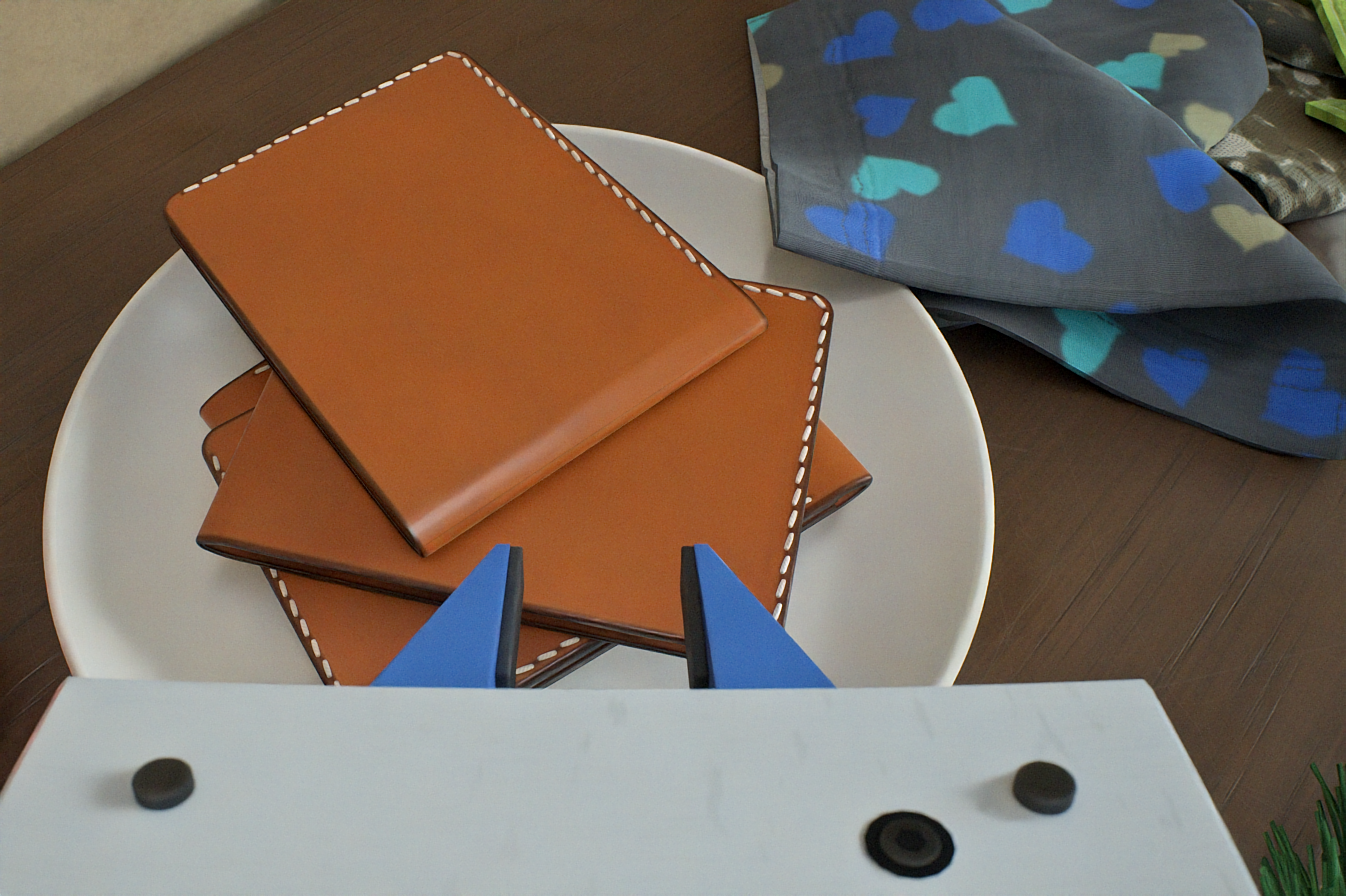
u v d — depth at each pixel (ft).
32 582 0.859
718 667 0.509
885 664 0.773
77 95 1.204
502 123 0.928
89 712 0.397
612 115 1.155
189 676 0.786
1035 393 0.950
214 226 0.884
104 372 0.891
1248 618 0.825
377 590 0.762
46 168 1.131
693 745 0.380
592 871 0.334
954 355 0.974
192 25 1.262
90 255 1.057
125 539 0.842
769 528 0.746
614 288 0.827
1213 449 0.914
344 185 0.899
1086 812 0.344
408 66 1.206
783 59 1.154
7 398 0.962
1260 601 0.832
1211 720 0.779
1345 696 0.783
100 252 1.059
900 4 1.118
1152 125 0.968
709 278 0.827
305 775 0.371
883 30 1.110
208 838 0.346
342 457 0.788
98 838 0.345
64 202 1.100
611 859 0.338
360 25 1.252
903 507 0.852
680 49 1.217
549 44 1.224
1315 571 0.845
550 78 1.190
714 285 0.824
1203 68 1.060
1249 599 0.834
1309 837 0.724
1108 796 0.349
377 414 0.778
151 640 0.796
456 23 1.249
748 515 0.752
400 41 1.232
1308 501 0.883
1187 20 1.125
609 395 0.778
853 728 0.384
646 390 0.783
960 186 0.973
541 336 0.807
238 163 0.921
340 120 0.941
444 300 0.829
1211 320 0.955
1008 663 0.811
